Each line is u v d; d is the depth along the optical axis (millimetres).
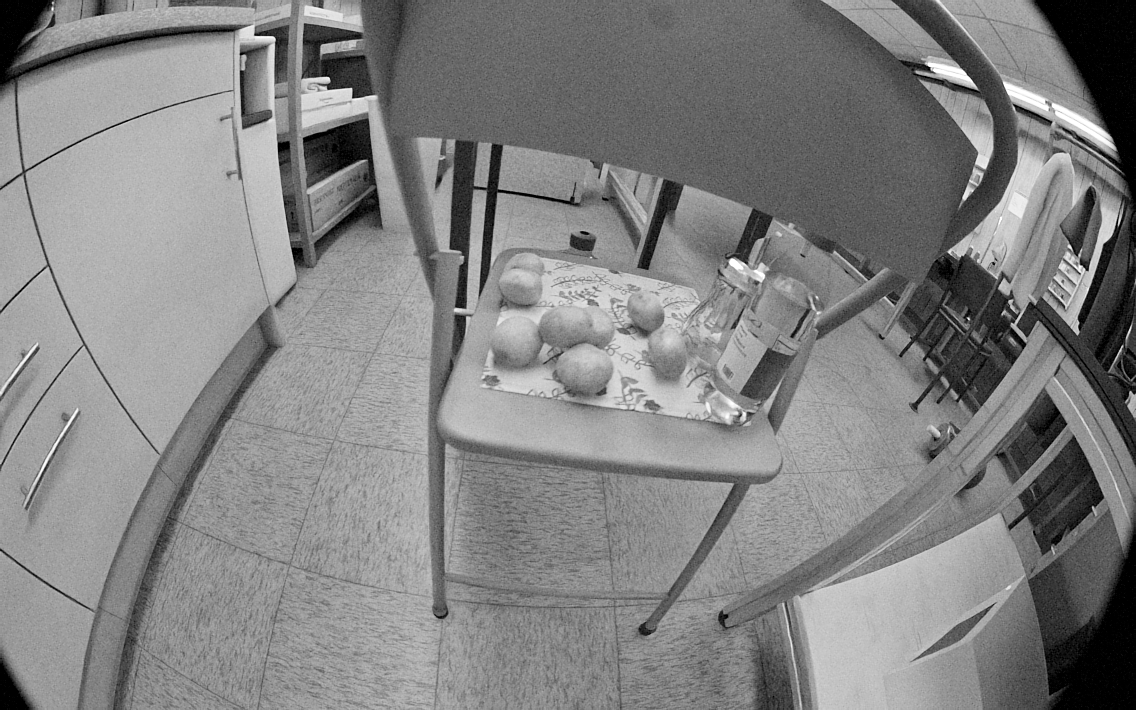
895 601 366
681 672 490
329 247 1409
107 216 262
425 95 155
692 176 163
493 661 486
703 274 1741
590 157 167
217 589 436
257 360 875
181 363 514
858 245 174
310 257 1236
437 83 150
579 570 634
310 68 1241
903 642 303
